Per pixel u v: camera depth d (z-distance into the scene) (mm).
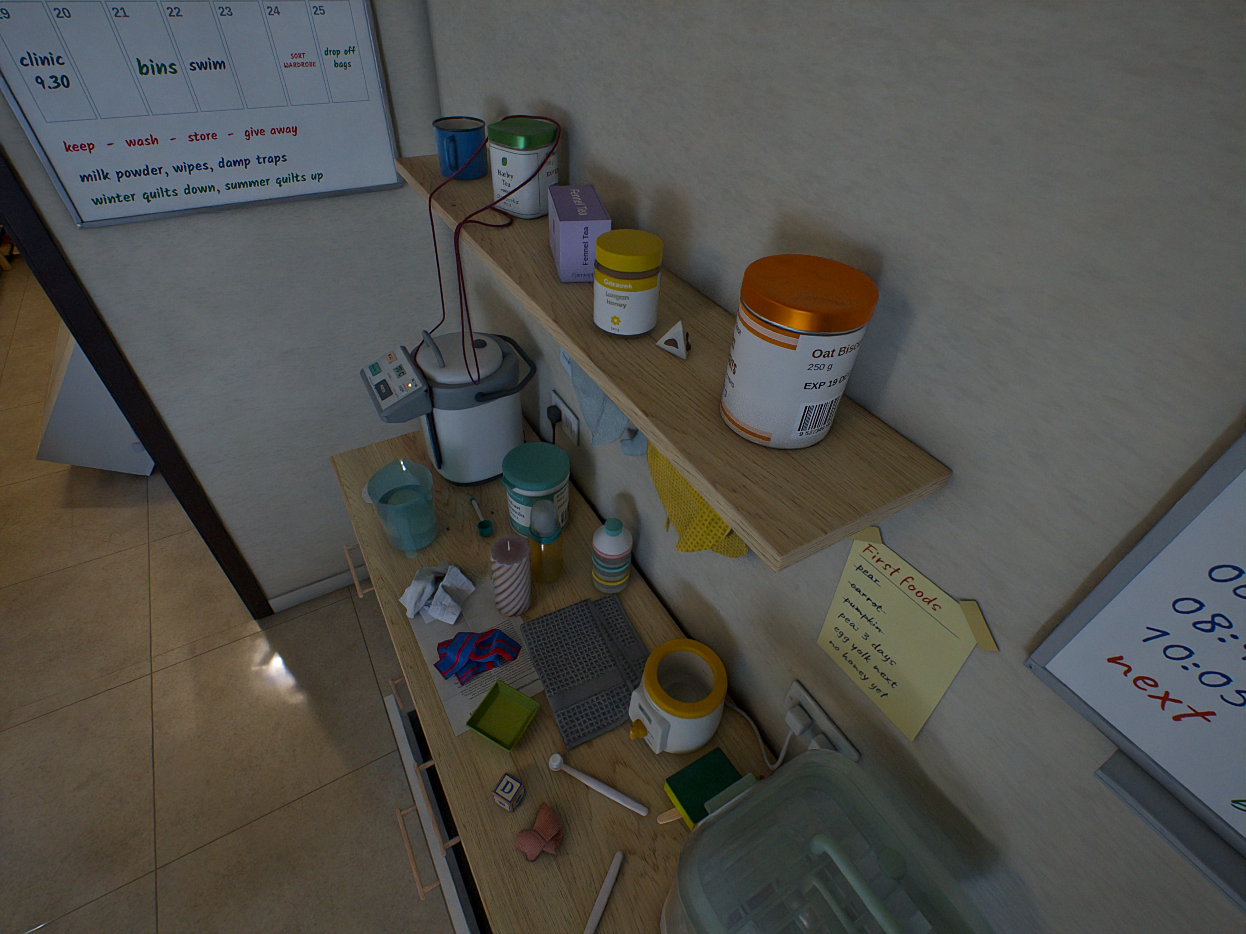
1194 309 351
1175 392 371
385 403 1142
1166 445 383
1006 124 405
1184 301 353
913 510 573
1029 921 608
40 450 2244
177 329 1398
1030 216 409
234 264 1378
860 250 535
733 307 710
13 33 1003
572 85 867
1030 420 452
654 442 559
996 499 496
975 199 437
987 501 503
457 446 1257
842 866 522
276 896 1470
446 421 1213
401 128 1385
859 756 764
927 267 485
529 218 907
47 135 1095
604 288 629
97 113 1110
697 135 671
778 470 512
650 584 1196
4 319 3358
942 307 485
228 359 1495
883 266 519
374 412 1793
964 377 487
